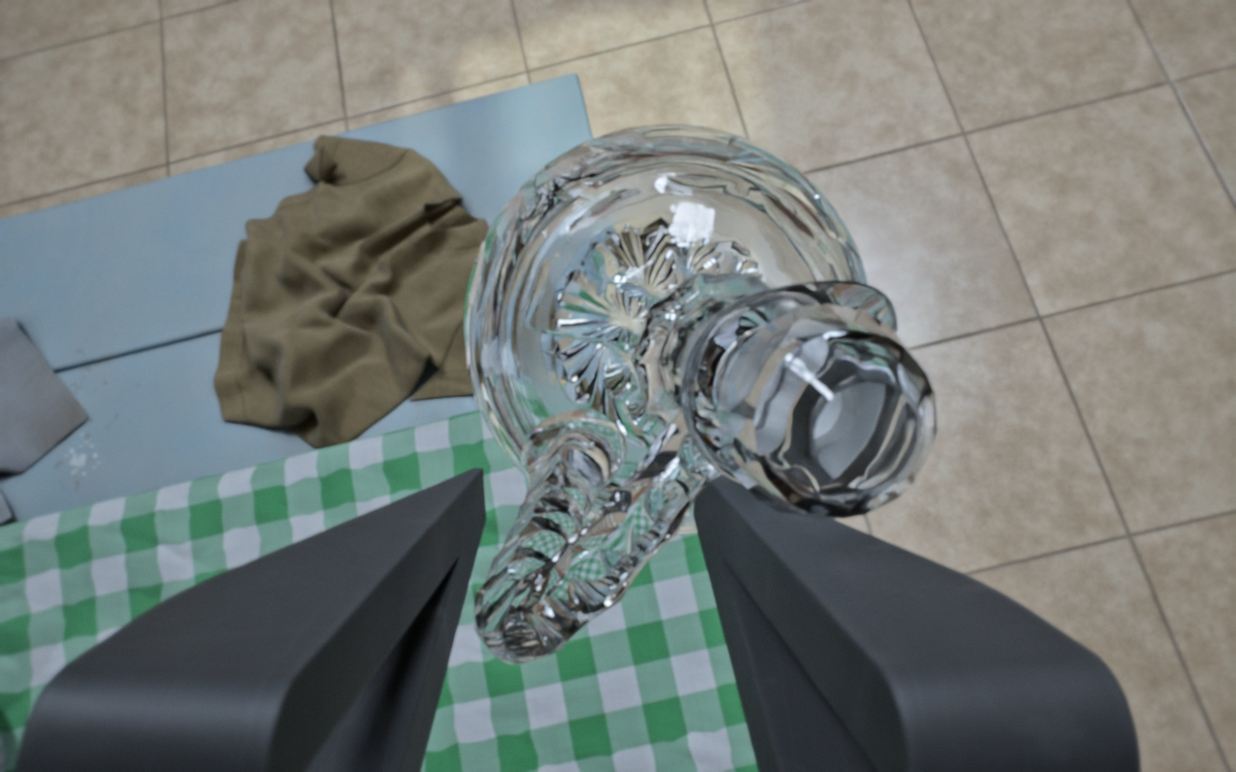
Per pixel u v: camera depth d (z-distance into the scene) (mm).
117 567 366
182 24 1488
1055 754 70
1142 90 1244
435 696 119
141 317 771
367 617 89
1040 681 72
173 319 767
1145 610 1027
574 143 777
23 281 797
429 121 802
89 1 1528
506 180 773
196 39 1473
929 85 1284
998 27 1302
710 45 1350
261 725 68
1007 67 1279
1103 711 71
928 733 69
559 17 1401
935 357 1153
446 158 787
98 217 811
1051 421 1109
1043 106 1252
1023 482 1089
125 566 366
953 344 1155
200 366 749
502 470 361
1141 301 1145
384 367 723
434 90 1383
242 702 69
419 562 107
